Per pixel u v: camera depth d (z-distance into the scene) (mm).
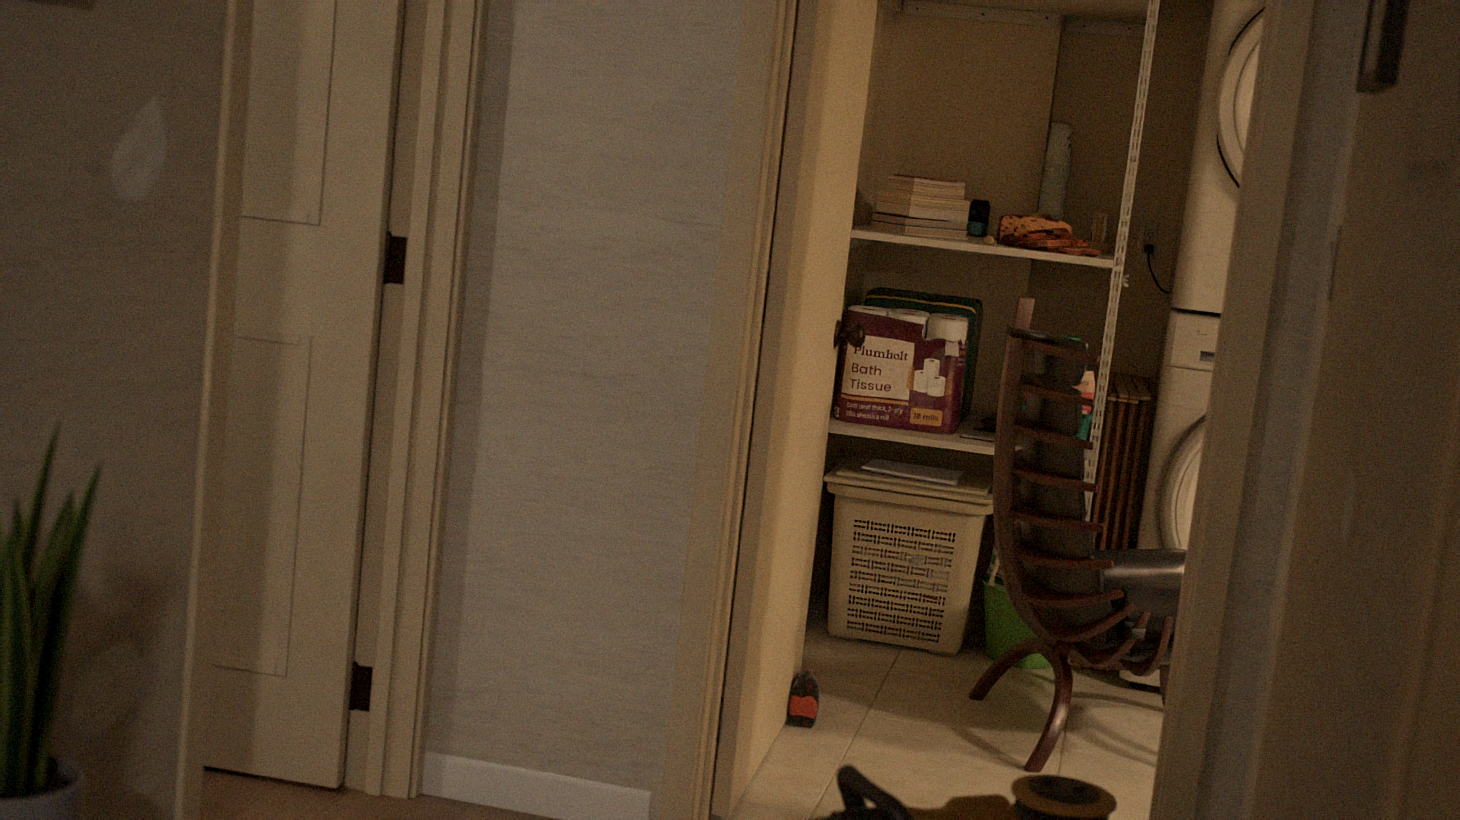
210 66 2423
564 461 3421
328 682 3478
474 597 3492
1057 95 5402
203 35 2394
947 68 5352
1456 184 1836
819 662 4772
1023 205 5351
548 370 3407
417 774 3518
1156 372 5433
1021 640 4900
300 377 3410
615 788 3470
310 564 3456
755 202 3280
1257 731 3077
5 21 1984
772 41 3238
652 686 3435
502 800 3520
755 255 3312
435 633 3509
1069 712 4563
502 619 3485
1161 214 5377
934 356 4878
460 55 3324
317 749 3499
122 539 2365
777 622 3873
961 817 2751
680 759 3426
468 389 3446
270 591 3477
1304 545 2754
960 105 5356
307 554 3454
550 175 3363
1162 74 5331
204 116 2425
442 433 3422
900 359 4882
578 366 3394
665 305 3345
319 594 3460
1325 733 2242
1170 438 4711
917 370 4892
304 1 3325
